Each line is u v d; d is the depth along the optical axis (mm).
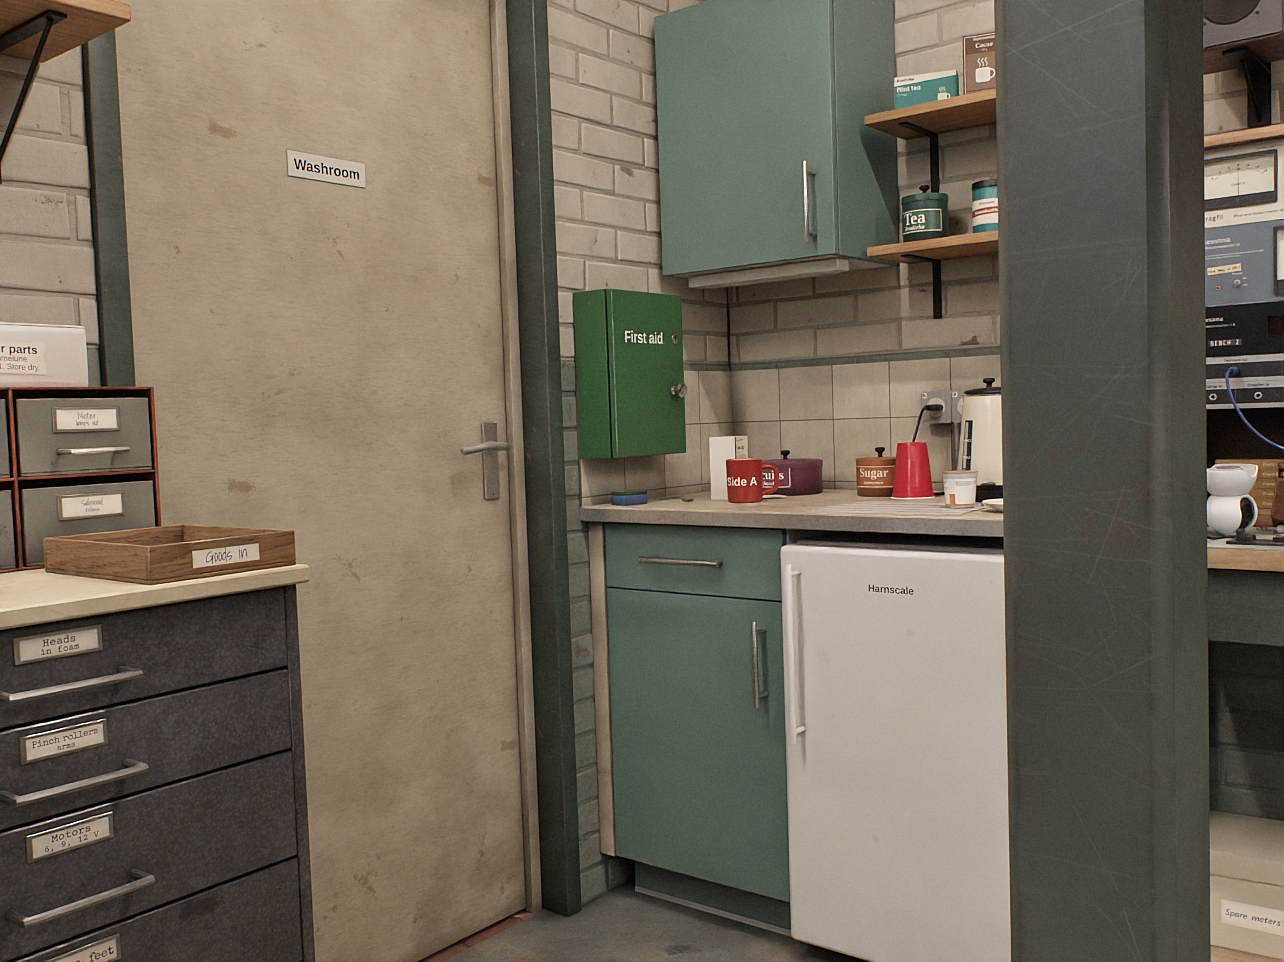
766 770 2314
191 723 1236
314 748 2113
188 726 1233
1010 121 211
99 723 1157
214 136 1950
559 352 2471
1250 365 1971
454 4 2365
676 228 2699
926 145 2623
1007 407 216
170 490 1893
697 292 2883
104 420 1438
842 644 2158
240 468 1992
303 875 1351
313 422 2107
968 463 2319
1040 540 212
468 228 2399
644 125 2712
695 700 2414
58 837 1126
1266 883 1844
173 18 1891
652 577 2464
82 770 1146
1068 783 212
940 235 2489
